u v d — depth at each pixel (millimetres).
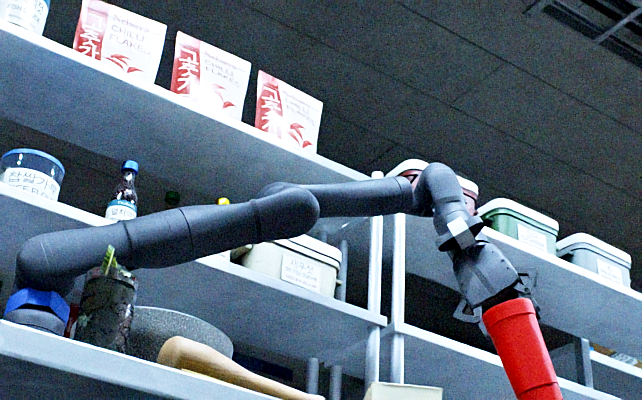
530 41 3175
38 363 1002
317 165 1991
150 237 1547
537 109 3477
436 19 3108
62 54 1734
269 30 3191
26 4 1805
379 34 3181
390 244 2254
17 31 1699
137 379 1055
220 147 1953
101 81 1791
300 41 3230
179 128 1905
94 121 1899
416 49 3234
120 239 1530
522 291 1649
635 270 4451
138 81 1807
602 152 3680
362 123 3599
